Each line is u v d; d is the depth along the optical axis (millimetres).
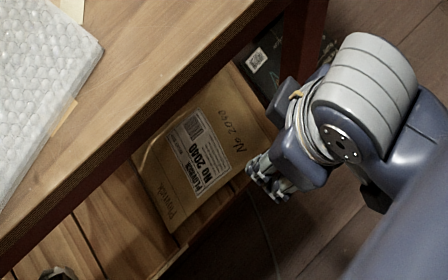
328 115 441
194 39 561
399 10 1524
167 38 563
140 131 679
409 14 1519
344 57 449
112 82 553
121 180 1129
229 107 1137
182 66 554
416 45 1494
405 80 438
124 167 1136
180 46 560
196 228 1095
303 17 792
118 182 1128
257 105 1157
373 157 443
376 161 445
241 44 723
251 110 1155
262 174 639
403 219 154
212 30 563
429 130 441
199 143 1095
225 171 1102
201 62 573
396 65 435
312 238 1371
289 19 837
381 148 435
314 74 571
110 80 554
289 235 1376
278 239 1375
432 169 160
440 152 164
